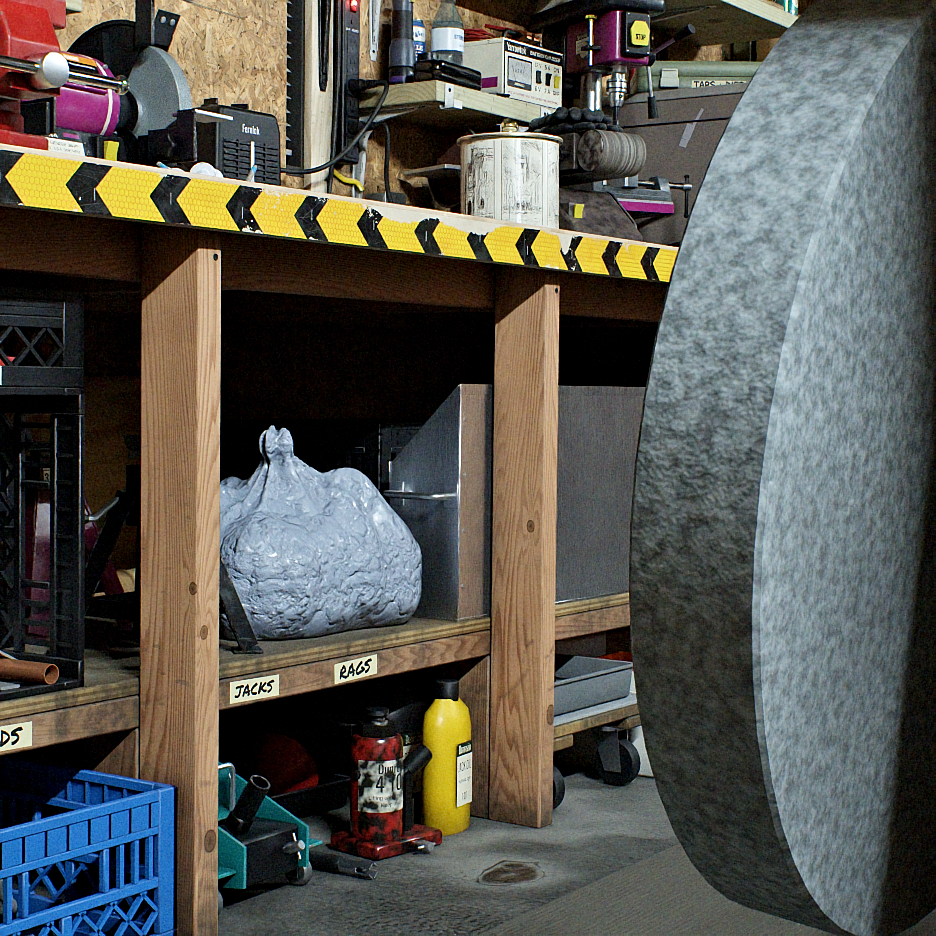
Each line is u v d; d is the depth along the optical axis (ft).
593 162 10.619
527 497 8.396
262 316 10.305
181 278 6.434
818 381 0.997
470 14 12.137
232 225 6.378
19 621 6.575
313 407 10.906
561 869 7.704
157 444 6.527
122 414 9.456
